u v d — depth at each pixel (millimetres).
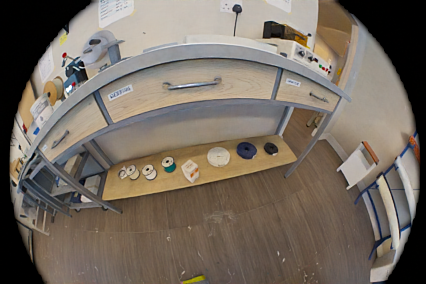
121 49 258
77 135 196
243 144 855
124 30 171
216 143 901
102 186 756
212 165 777
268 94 300
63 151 193
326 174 1036
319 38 1000
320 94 305
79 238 502
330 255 506
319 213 775
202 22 276
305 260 551
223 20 276
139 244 645
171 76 207
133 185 670
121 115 235
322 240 619
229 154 794
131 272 493
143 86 202
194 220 796
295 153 1214
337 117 1081
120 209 789
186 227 762
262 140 940
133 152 851
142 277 490
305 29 235
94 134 235
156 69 181
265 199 893
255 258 626
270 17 232
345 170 920
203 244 695
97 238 580
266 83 268
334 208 777
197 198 898
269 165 785
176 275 545
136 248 622
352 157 787
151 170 669
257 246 678
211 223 786
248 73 238
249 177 1016
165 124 755
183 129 836
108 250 549
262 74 243
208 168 763
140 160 796
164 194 906
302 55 210
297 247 633
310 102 340
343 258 426
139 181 691
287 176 979
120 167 754
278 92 297
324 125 491
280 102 335
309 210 806
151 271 535
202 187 955
